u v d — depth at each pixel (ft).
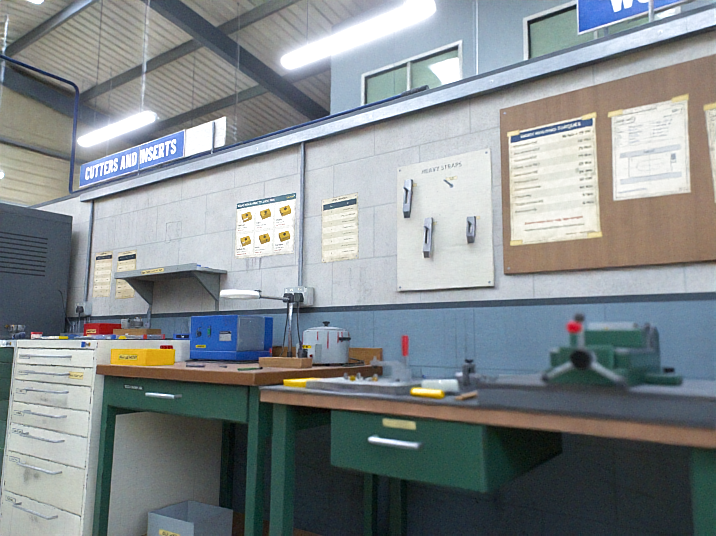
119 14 29.893
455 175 6.984
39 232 11.675
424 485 6.816
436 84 24.207
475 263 6.688
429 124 7.356
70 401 7.661
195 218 10.112
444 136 7.199
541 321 6.192
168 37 31.278
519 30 21.996
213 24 29.968
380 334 7.442
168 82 36.051
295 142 8.633
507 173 6.569
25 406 8.398
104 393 7.158
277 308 8.634
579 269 6.015
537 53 21.626
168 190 10.706
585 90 6.141
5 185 34.794
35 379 8.315
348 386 4.836
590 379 3.527
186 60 33.346
